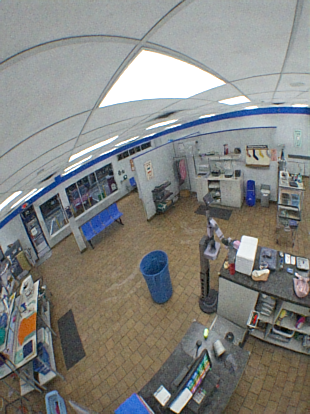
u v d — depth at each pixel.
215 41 0.393
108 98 0.756
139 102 1.142
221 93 1.509
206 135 5.082
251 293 1.282
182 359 0.901
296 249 2.014
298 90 0.856
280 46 0.263
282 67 0.465
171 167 6.621
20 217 5.358
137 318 2.589
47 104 0.426
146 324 2.426
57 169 2.781
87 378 1.568
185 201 6.357
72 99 0.537
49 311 3.044
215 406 0.516
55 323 2.677
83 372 1.663
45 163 1.441
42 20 0.102
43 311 2.524
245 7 0.158
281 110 3.856
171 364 0.892
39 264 5.702
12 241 4.972
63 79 0.355
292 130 3.715
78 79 0.416
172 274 3.314
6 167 0.594
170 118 3.306
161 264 3.032
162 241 4.550
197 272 3.084
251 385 0.861
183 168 6.377
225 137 4.489
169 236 4.644
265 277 1.170
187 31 0.334
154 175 5.913
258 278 1.239
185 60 0.555
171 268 3.486
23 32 0.087
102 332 2.432
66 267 4.890
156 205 6.159
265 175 3.708
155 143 11.670
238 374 0.642
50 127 0.651
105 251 5.102
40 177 2.172
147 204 5.807
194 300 2.533
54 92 0.388
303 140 3.337
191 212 5.401
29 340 1.340
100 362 1.862
